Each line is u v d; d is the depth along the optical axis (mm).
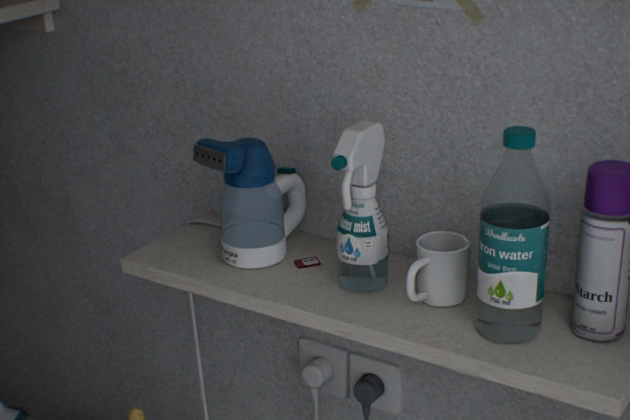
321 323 1211
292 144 1387
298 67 1332
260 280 1297
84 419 1918
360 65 1278
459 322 1183
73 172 1661
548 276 1246
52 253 1775
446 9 1184
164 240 1420
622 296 1110
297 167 1398
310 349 1506
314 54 1310
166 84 1472
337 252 1253
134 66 1494
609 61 1101
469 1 1162
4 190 1781
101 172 1623
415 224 1326
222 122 1441
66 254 1755
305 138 1371
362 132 1172
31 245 1800
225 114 1433
